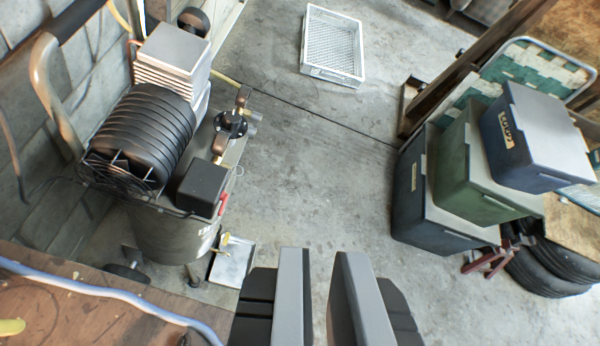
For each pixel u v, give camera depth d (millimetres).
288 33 2299
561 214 1676
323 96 2113
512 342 1695
